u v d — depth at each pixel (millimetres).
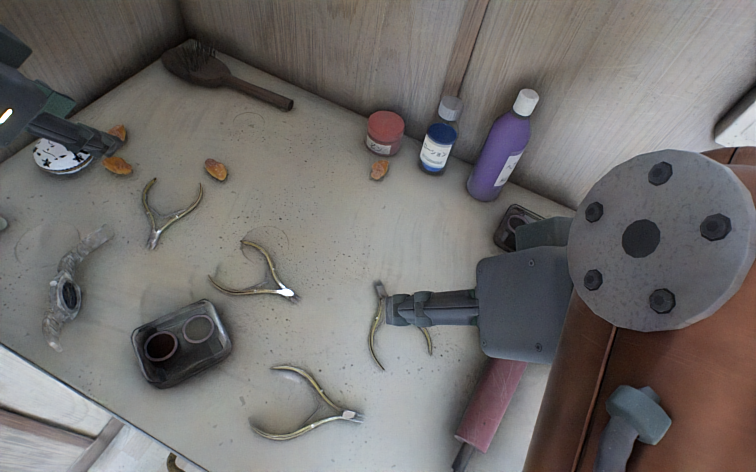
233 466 368
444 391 429
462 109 559
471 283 504
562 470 114
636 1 390
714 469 91
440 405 421
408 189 572
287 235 505
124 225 482
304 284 473
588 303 115
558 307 203
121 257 461
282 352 428
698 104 429
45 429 794
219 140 573
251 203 523
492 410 387
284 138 592
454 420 415
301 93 649
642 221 106
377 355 440
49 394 768
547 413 125
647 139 479
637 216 107
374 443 394
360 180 569
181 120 583
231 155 561
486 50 486
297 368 416
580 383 114
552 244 240
